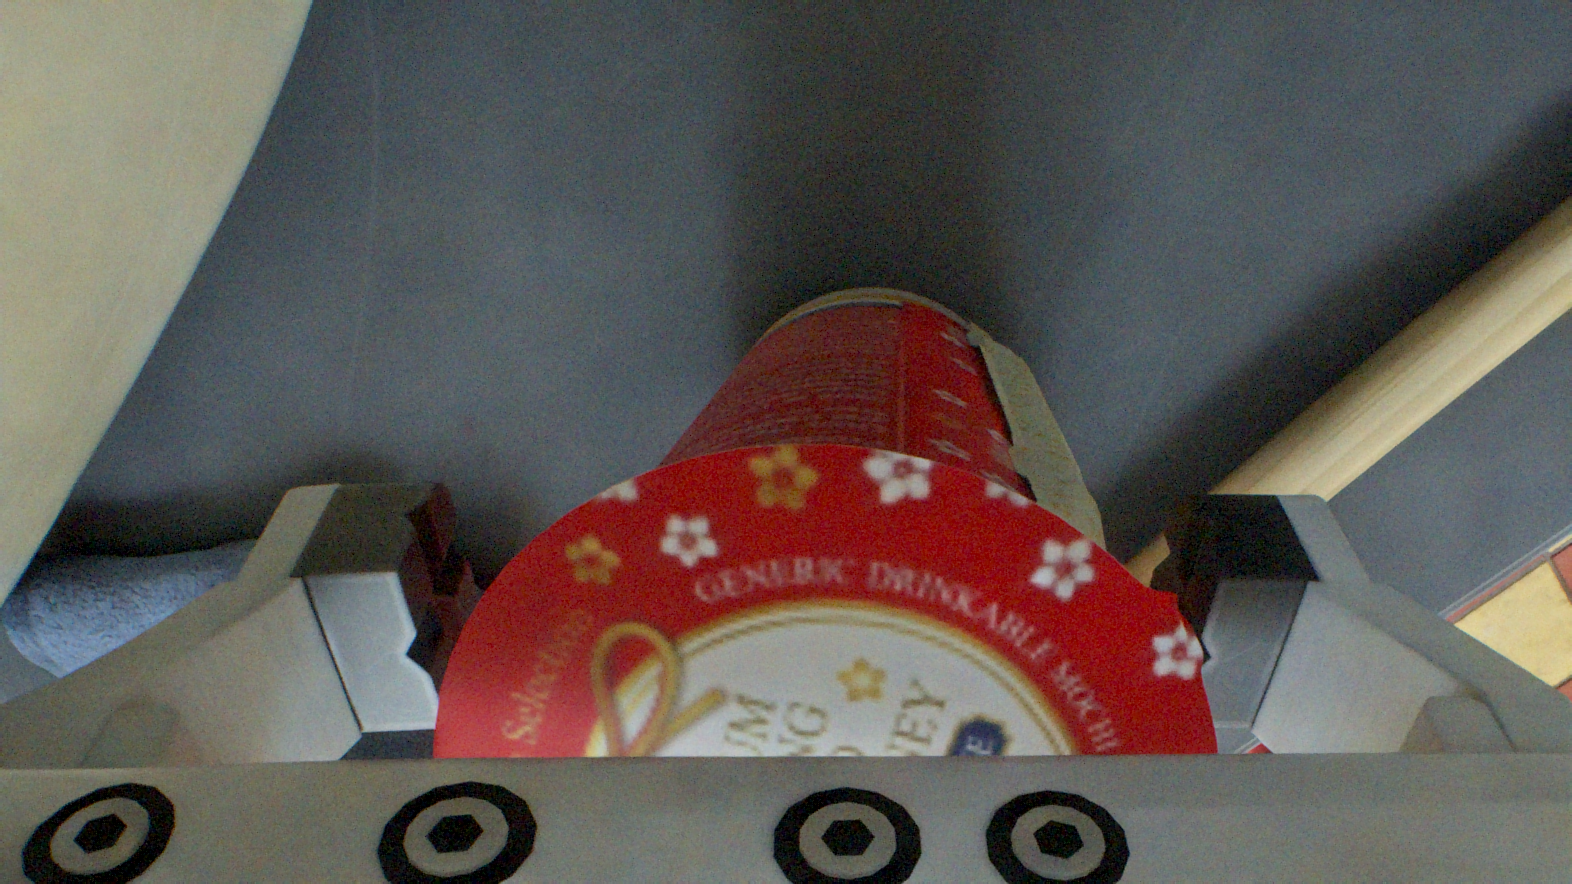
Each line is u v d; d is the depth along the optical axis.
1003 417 0.127
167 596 0.181
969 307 0.172
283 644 0.088
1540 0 0.146
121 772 0.061
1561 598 1.146
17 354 0.137
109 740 0.072
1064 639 0.089
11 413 0.144
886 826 0.062
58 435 0.152
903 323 0.145
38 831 0.056
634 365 0.175
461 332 0.169
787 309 0.171
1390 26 0.146
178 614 0.082
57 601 0.181
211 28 0.124
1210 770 0.069
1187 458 0.188
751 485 0.080
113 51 0.120
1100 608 0.087
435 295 0.165
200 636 0.080
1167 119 0.154
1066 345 0.176
